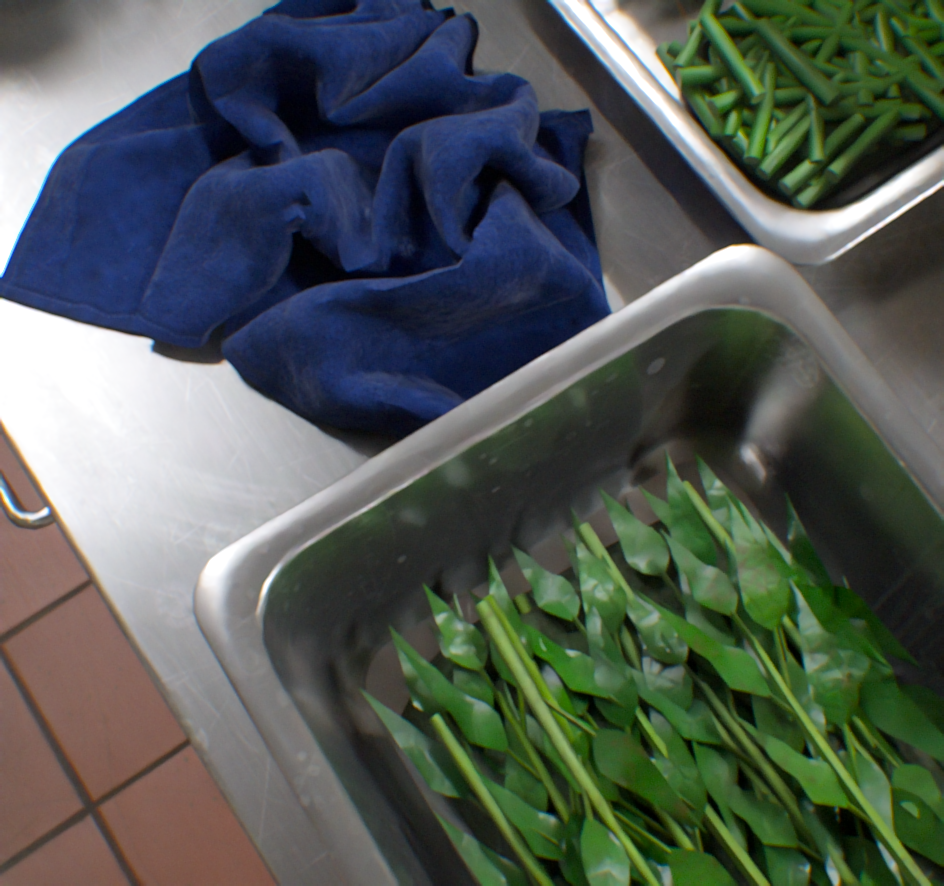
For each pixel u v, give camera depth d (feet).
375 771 1.963
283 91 2.269
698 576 1.846
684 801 1.776
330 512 1.783
